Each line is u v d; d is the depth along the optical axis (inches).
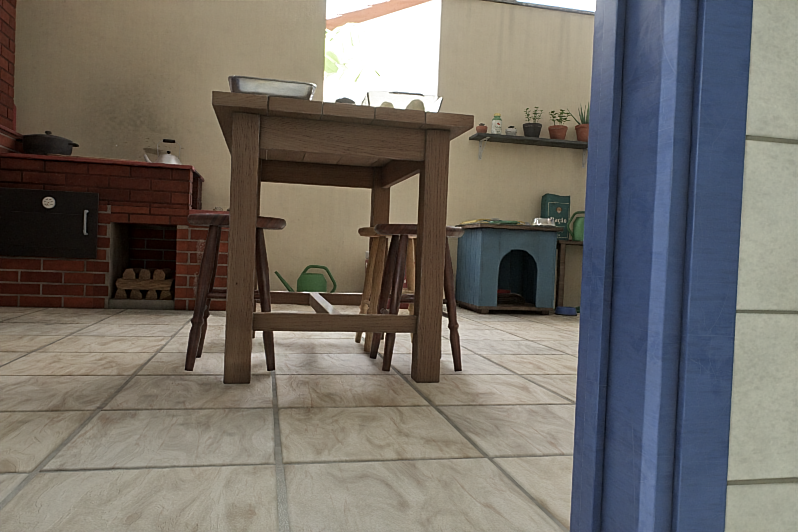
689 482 22.29
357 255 170.71
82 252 130.45
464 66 175.62
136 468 40.54
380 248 91.09
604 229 25.58
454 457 45.20
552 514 35.90
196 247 135.98
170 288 138.07
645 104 23.85
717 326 22.34
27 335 92.72
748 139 22.86
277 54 164.44
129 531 31.46
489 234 156.68
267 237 165.35
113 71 155.97
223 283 137.45
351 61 253.91
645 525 22.92
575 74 183.01
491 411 58.82
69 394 58.60
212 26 160.71
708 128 22.01
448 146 69.98
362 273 171.17
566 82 182.47
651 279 23.08
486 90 177.24
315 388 65.28
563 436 51.53
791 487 23.68
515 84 179.07
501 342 106.35
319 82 167.03
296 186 166.58
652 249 23.09
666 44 22.72
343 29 248.89
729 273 22.38
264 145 66.21
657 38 23.27
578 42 182.89
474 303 159.56
